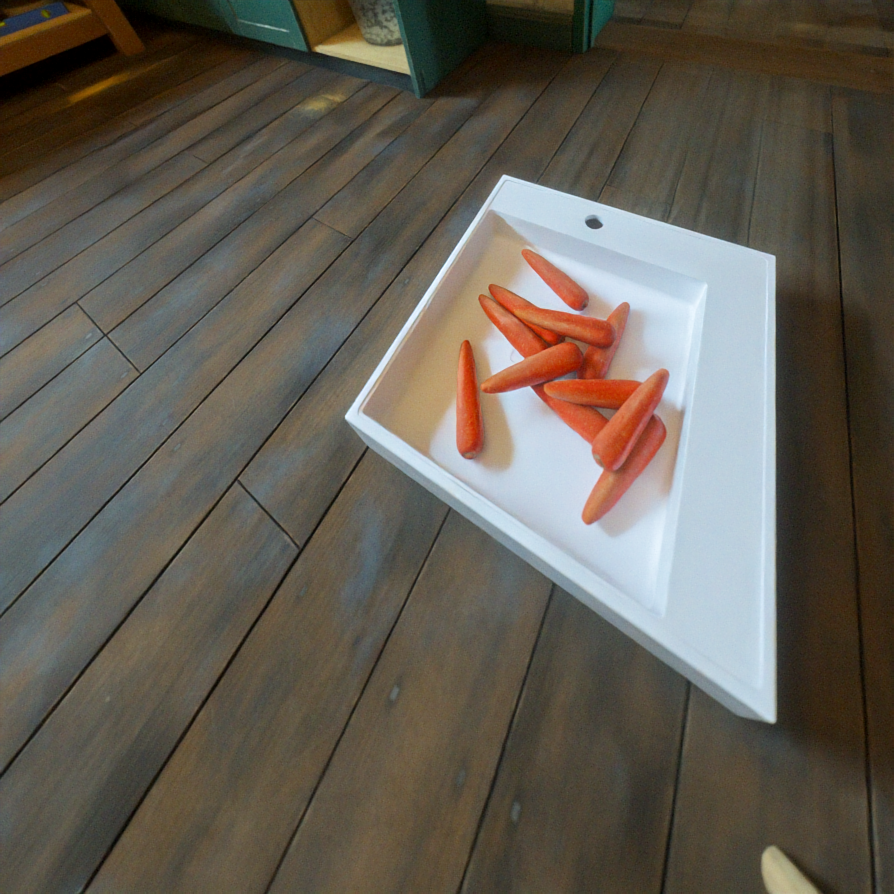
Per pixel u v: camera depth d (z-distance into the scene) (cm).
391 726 44.3
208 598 53.2
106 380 76.5
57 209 115.3
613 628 47.8
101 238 105.1
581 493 54.1
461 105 133.6
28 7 180.6
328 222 100.8
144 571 55.9
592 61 145.9
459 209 99.5
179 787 42.8
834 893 35.4
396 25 143.0
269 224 102.4
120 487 63.6
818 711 42.3
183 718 46.2
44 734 46.3
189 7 186.5
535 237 82.1
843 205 88.7
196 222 105.6
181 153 129.6
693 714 42.9
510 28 159.6
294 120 137.3
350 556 54.8
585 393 58.0
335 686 46.7
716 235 86.4
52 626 52.8
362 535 56.3
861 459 56.8
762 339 59.6
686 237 74.0
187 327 83.1
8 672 50.2
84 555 57.8
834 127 107.4
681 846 37.7
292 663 48.3
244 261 94.4
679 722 42.6
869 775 39.5
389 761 42.7
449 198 102.7
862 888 35.5
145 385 75.1
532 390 64.2
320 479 61.6
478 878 37.5
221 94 156.5
